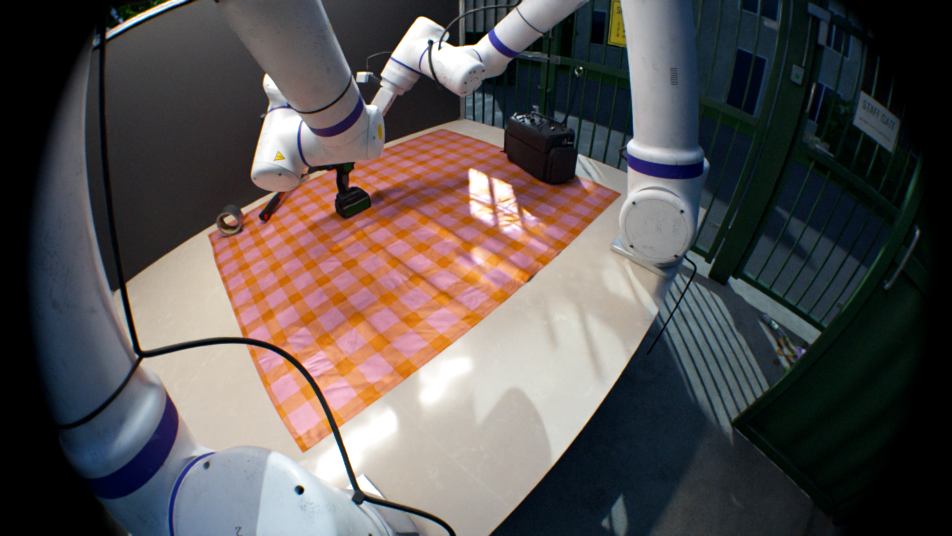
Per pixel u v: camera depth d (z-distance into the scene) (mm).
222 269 785
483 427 511
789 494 765
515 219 955
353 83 400
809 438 746
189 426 435
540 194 1072
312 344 621
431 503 411
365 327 658
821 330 1319
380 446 477
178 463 170
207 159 846
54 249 79
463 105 1645
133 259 726
